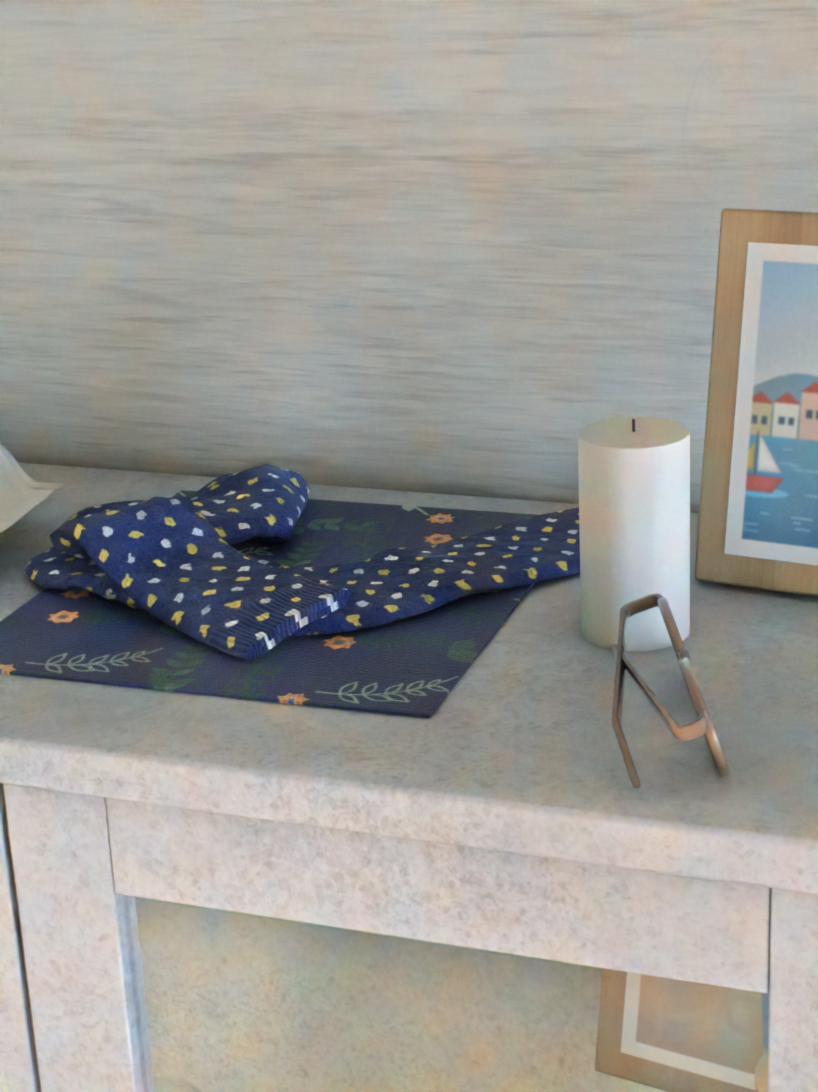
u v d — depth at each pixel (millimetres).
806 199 1022
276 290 1141
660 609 857
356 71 1082
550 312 1089
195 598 960
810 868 747
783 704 856
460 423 1129
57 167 1164
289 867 844
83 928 894
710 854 759
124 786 844
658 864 768
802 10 992
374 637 940
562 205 1067
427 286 1109
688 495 908
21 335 1209
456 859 814
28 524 1121
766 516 966
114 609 989
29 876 894
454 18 1054
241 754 834
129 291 1174
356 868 832
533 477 1124
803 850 745
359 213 1108
